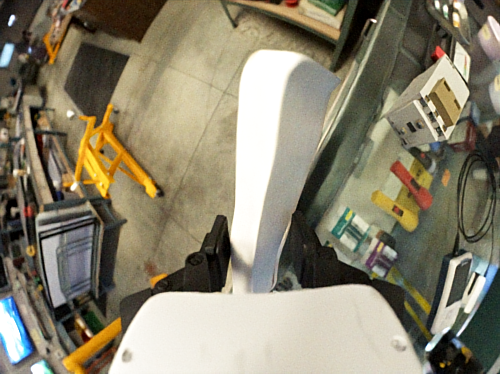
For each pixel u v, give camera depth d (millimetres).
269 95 61
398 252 970
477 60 136
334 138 196
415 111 111
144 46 1261
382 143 593
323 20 661
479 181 709
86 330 1587
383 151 595
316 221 209
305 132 86
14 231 1321
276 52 52
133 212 1410
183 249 1316
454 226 824
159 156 1293
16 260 1164
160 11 1196
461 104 83
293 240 126
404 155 527
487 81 140
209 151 1197
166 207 1316
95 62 1459
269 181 80
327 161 200
